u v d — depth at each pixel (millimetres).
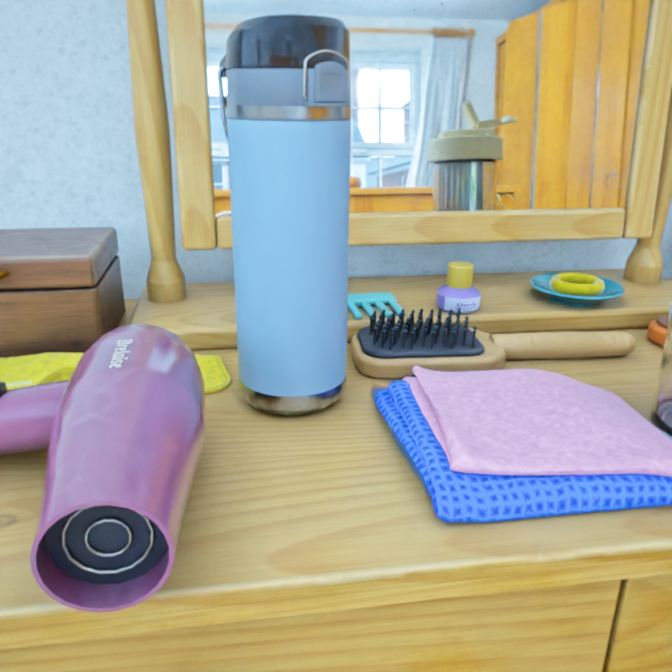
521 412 411
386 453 408
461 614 352
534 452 367
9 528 335
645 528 340
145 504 254
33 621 285
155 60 552
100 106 653
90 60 637
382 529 337
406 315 594
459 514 336
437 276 721
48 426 358
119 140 668
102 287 550
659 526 342
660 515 351
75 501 247
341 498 362
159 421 305
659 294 664
